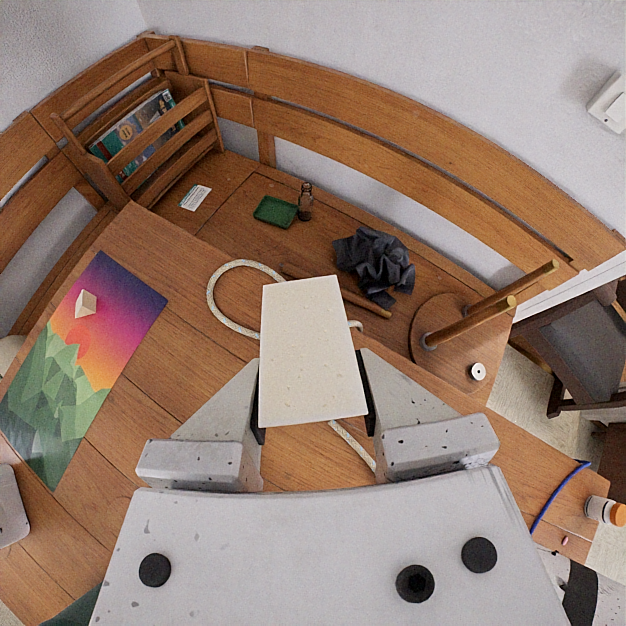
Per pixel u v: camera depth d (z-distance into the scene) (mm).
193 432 71
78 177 656
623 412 890
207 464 59
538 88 331
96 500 319
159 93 644
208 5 456
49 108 463
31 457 323
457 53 360
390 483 58
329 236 810
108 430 355
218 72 591
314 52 490
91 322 402
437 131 487
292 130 689
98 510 315
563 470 372
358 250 783
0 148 415
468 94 417
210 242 782
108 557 293
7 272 609
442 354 707
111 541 302
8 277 618
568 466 374
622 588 112
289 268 736
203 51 540
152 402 375
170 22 528
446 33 339
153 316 414
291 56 522
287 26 453
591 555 900
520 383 1179
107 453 344
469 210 615
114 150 628
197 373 394
